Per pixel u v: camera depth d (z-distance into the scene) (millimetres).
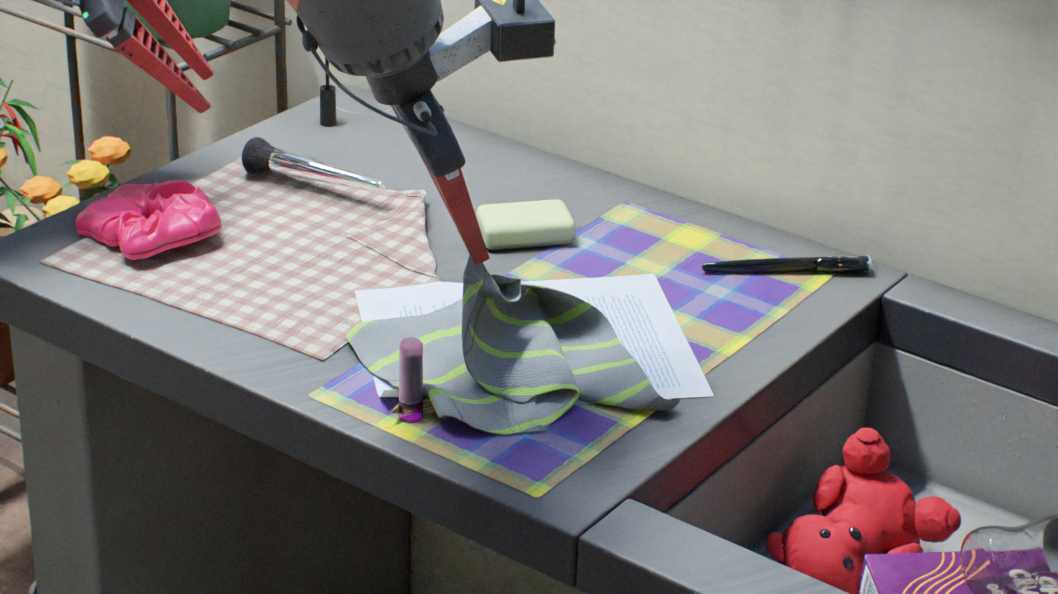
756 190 1958
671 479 1598
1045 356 1765
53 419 1939
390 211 1954
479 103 2132
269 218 1933
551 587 2352
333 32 1474
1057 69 1720
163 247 1837
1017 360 1783
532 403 1644
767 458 1746
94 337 1762
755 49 1897
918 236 1867
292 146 2083
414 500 1587
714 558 1475
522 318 1732
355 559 2377
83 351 1780
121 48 1839
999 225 1812
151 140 2480
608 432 1619
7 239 1878
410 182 2017
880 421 1899
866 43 1823
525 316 1734
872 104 1843
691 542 1492
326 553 2322
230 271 1836
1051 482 1810
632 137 2026
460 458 1578
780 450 1764
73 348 1787
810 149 1902
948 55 1778
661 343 1747
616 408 1652
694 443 1614
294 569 2278
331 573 2344
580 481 1557
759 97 1915
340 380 1675
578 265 1871
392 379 1661
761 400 1695
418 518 2448
